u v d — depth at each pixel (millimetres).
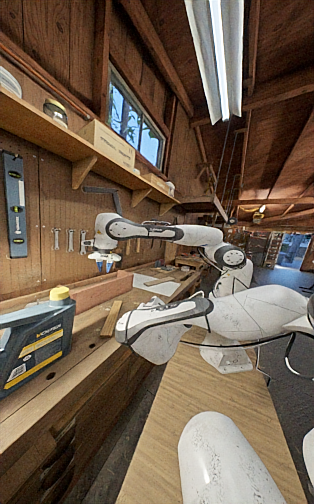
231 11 463
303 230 5362
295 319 235
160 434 367
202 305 285
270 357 1257
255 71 1308
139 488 287
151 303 491
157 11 907
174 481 299
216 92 726
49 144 611
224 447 166
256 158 2406
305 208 3803
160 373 1032
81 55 779
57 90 633
